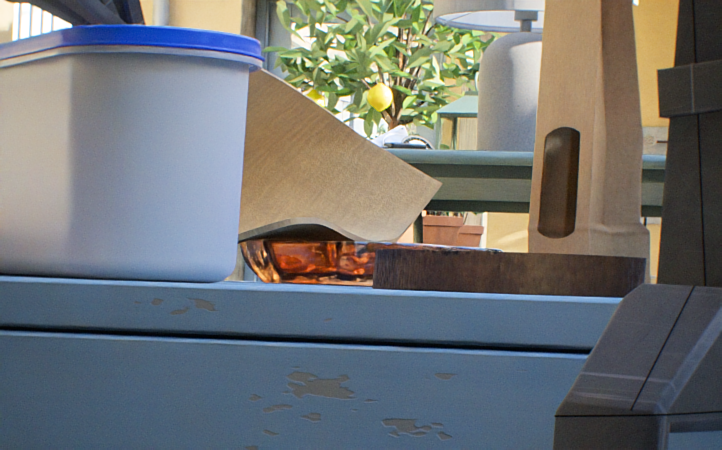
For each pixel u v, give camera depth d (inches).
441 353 30.09
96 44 33.38
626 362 18.17
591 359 18.41
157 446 30.85
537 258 33.86
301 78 191.16
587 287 34.11
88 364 31.04
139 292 31.07
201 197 33.88
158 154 33.53
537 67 121.12
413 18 188.56
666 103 18.89
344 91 195.58
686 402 17.76
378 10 199.72
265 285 35.08
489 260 33.94
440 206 171.13
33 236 35.47
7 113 36.76
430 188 48.52
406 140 132.42
